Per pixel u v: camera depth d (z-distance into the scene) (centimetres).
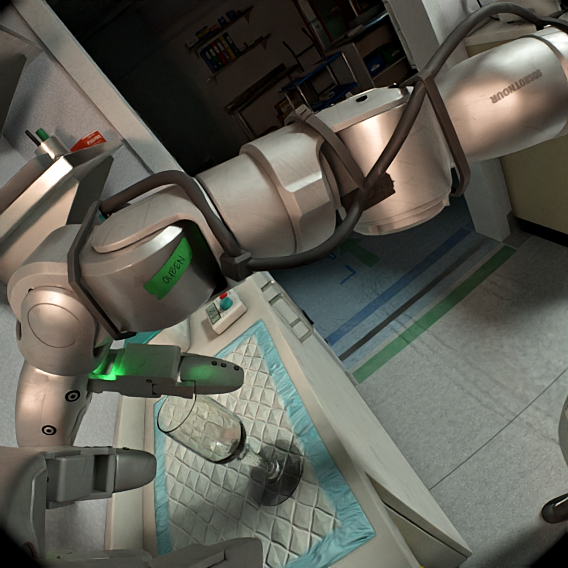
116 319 15.5
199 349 60.8
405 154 15.5
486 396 108.9
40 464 11.4
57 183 39.3
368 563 24.1
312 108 318.3
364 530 26.0
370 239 210.8
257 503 33.1
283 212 15.3
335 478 30.7
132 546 34.9
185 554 10.1
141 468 18.1
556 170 108.7
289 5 430.1
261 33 434.9
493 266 144.0
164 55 410.2
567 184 108.1
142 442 50.2
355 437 48.1
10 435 33.2
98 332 16.2
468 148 18.5
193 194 14.3
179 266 14.5
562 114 16.6
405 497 48.1
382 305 166.3
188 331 66.1
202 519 35.0
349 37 286.9
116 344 65.8
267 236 15.4
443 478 98.7
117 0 355.6
